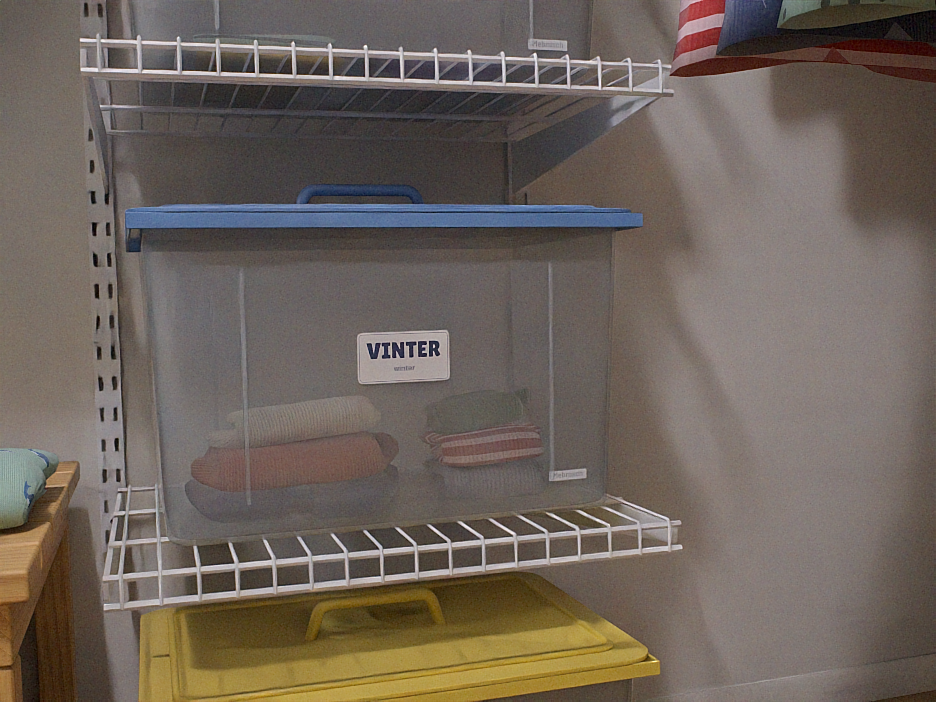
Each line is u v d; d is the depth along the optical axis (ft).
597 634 2.937
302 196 3.012
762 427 4.330
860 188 4.434
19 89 3.440
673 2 4.142
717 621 4.299
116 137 3.537
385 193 3.092
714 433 4.263
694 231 4.204
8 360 3.459
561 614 3.170
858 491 4.484
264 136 3.605
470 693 2.626
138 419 3.590
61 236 3.495
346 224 2.571
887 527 4.537
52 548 2.835
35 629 3.294
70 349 3.516
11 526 2.297
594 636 2.947
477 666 2.716
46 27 3.458
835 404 4.434
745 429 4.306
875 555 4.523
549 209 2.741
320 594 3.416
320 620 2.992
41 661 3.294
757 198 4.286
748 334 4.295
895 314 4.510
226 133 3.564
